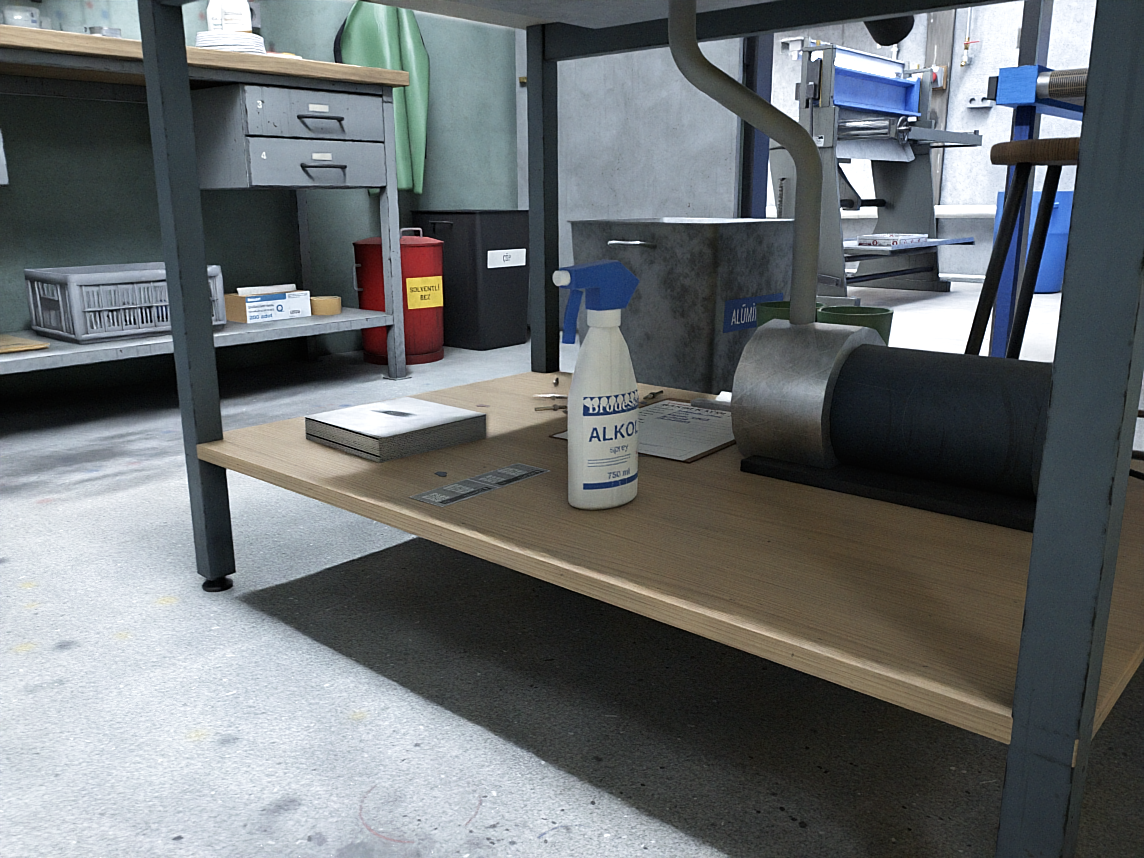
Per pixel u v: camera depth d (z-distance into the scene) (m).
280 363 3.233
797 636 0.722
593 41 1.594
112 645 1.196
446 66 3.595
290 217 3.204
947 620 0.748
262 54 2.462
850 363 1.092
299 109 2.537
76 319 2.308
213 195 2.991
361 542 1.549
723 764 0.938
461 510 1.018
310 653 1.172
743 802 0.879
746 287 1.776
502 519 0.988
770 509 1.015
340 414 1.322
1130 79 0.503
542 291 1.770
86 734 0.997
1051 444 0.563
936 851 0.812
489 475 1.143
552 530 0.955
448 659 1.155
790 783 0.907
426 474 1.151
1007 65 5.678
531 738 0.985
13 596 1.346
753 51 3.411
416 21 3.331
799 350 1.112
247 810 0.872
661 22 1.500
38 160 2.604
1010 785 0.618
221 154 2.539
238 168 2.496
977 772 0.923
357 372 3.058
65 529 1.618
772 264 1.824
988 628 0.734
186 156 1.224
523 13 1.297
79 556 1.495
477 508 1.024
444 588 1.364
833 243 4.629
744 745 0.970
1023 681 0.600
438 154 3.632
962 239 5.161
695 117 3.479
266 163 2.491
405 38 3.291
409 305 3.122
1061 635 0.579
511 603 1.313
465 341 3.501
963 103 5.882
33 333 2.532
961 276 6.036
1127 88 0.505
